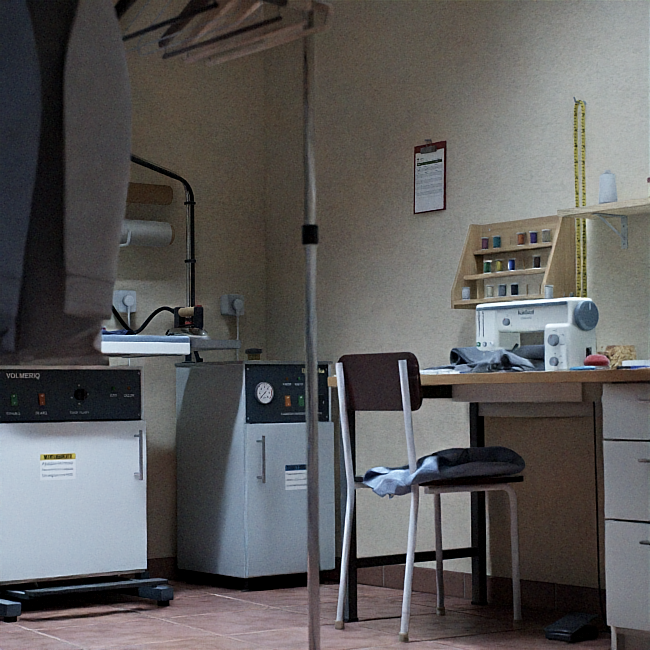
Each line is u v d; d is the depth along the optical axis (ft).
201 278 19.640
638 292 15.298
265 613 16.188
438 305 17.610
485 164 17.048
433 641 14.225
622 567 12.651
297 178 19.761
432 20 17.782
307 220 10.323
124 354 16.894
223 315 19.825
